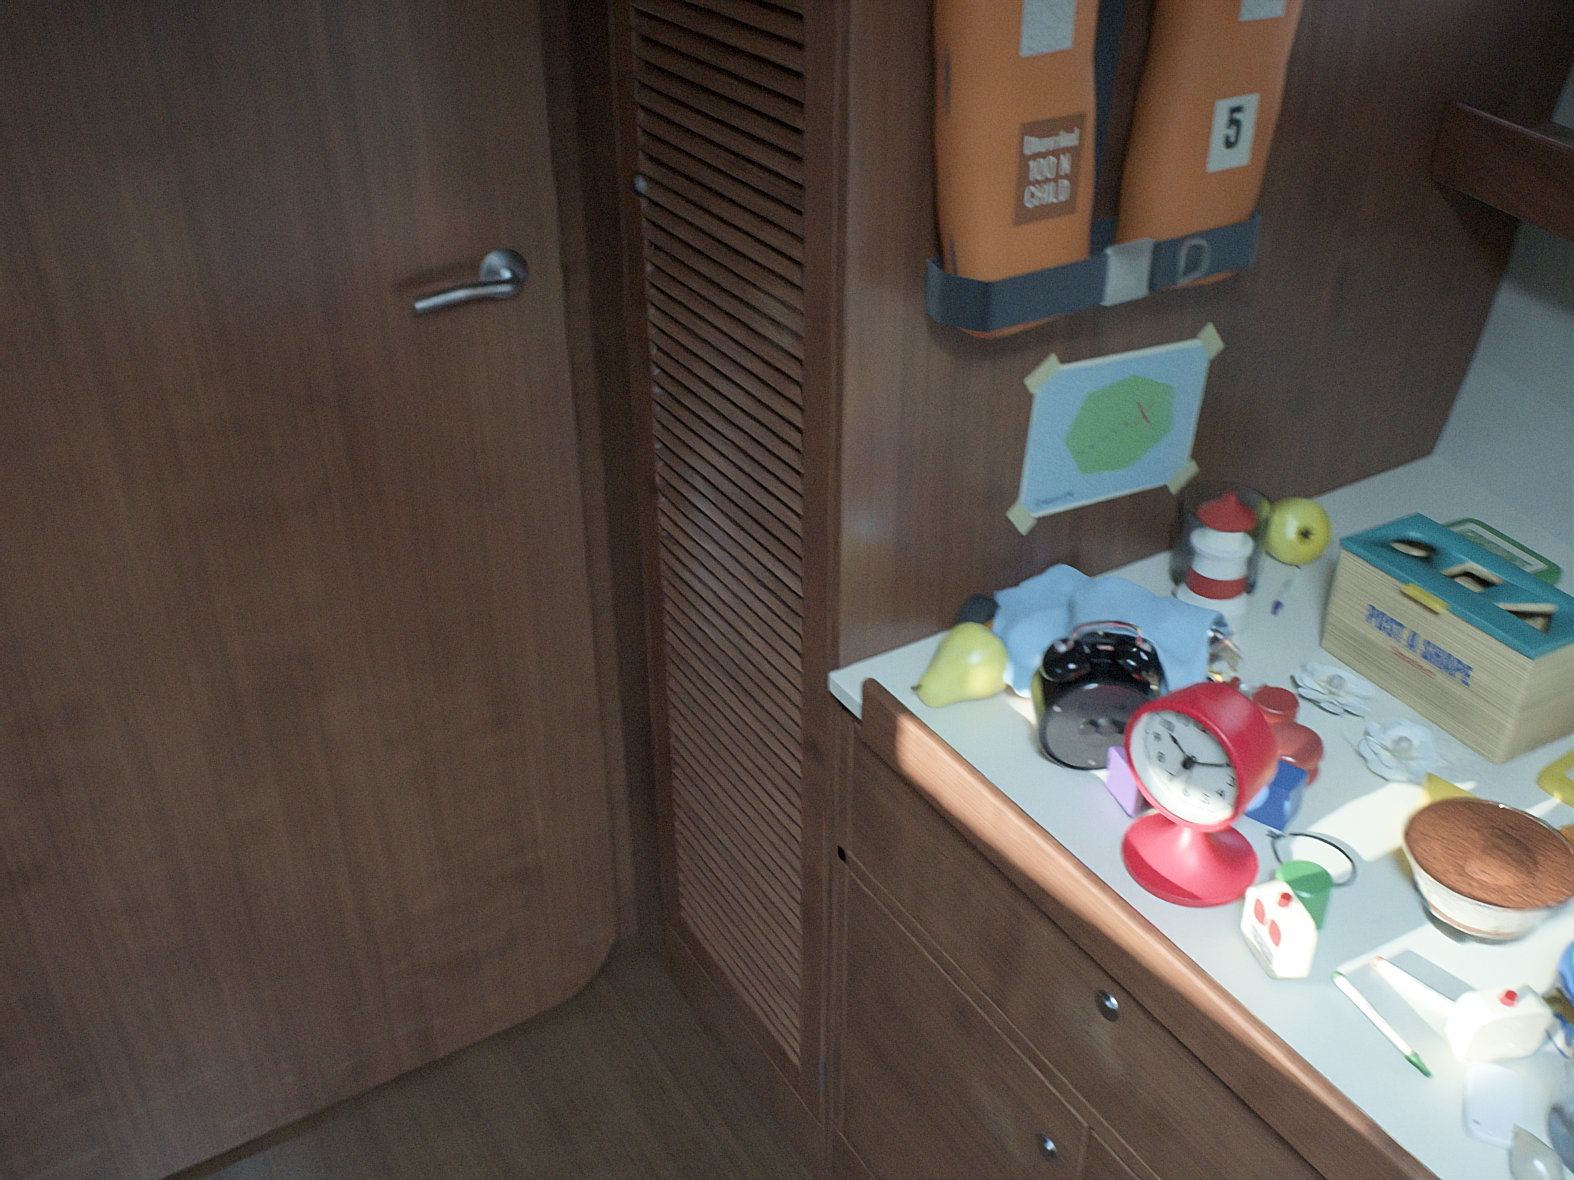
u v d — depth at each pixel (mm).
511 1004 1915
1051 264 1145
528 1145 1798
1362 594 1309
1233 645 1227
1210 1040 1006
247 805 1574
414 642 1592
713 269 1348
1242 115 1177
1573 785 1190
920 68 1103
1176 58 1143
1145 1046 1096
